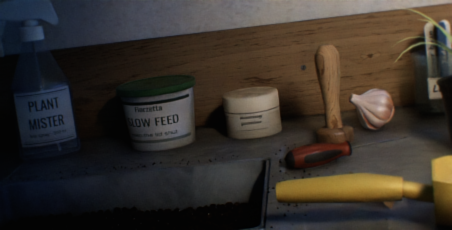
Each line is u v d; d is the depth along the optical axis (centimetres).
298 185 78.0
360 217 81.3
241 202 108.0
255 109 116.6
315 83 126.7
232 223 100.0
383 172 94.7
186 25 129.0
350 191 76.5
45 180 110.1
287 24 125.4
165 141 117.2
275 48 126.1
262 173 107.1
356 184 76.4
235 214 103.6
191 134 119.6
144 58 128.0
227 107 118.4
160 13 129.0
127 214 107.8
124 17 129.5
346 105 127.0
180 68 127.8
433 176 73.8
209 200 108.3
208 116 128.9
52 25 130.6
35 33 118.9
